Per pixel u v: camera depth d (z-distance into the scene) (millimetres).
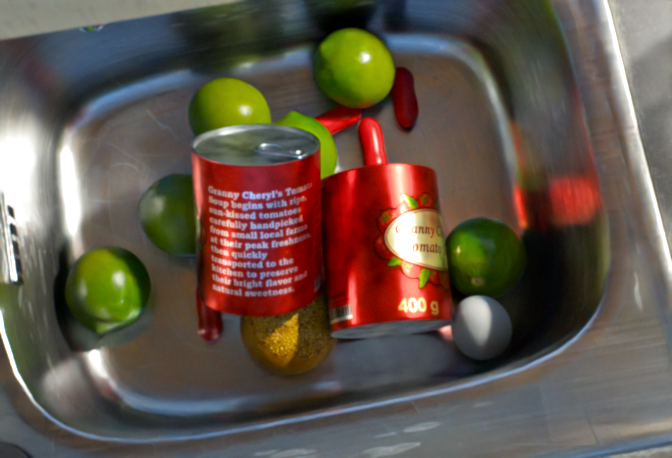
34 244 813
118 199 882
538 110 830
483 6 842
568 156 783
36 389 721
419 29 894
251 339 839
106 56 852
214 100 840
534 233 865
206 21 839
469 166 888
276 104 899
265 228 764
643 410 702
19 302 754
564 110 776
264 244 768
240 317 866
